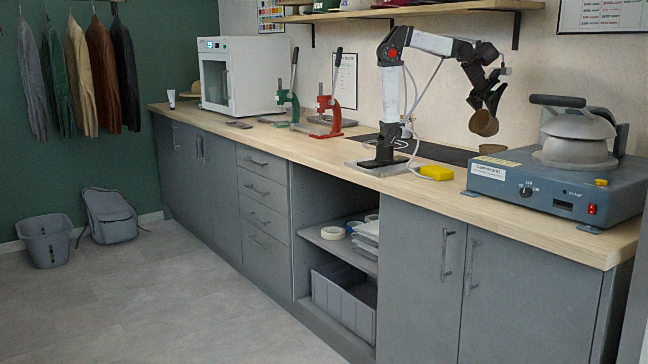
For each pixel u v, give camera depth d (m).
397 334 1.690
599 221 1.128
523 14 1.741
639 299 1.007
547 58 1.697
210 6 3.702
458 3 1.626
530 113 1.783
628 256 1.078
